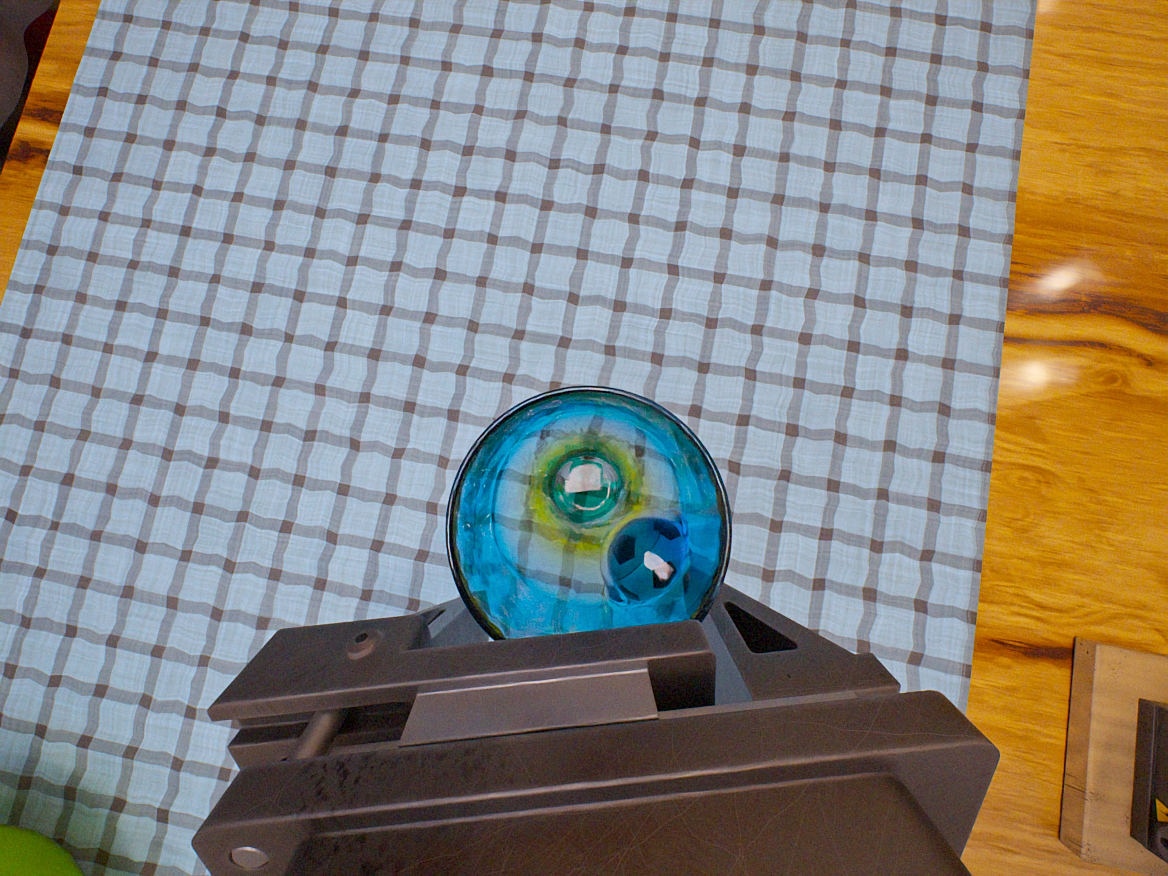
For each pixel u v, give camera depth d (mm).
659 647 65
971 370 307
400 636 73
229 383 321
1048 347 309
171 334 326
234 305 327
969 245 317
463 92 340
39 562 311
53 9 455
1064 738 283
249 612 304
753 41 338
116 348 326
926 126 327
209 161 340
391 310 324
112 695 300
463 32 346
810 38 337
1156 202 318
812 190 324
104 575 309
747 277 319
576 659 65
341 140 339
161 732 297
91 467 317
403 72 344
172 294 330
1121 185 320
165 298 330
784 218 323
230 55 349
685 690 66
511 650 68
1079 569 293
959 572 294
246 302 327
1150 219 316
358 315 324
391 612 301
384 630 75
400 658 68
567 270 323
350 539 307
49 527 314
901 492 300
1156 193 318
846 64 334
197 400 321
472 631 108
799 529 299
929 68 332
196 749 295
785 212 323
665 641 66
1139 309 310
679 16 342
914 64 333
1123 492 297
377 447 313
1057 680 286
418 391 317
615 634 69
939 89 330
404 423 315
